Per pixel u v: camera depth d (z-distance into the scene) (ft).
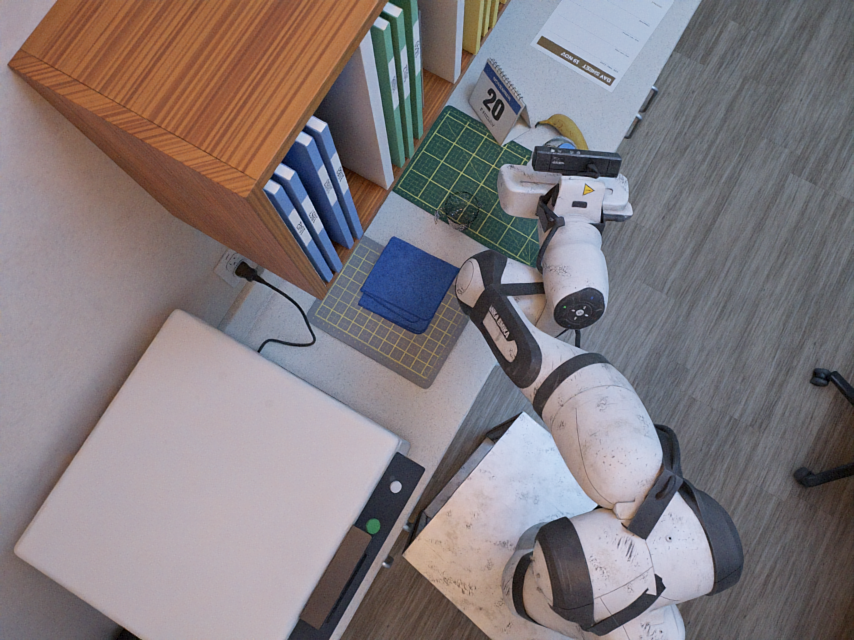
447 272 4.455
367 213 2.928
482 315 2.852
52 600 3.977
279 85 1.820
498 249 4.510
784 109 7.895
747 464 7.060
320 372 4.368
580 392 2.394
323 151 2.076
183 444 3.037
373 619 6.810
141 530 2.962
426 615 6.808
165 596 2.903
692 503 2.216
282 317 4.449
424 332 4.399
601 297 2.792
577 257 2.833
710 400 7.206
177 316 3.162
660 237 7.596
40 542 2.959
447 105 4.738
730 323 7.376
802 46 8.062
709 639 6.713
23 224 2.215
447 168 4.639
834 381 6.944
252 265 4.113
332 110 2.459
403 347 4.381
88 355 2.972
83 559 2.941
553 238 2.978
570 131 4.562
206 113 1.807
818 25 8.116
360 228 2.824
